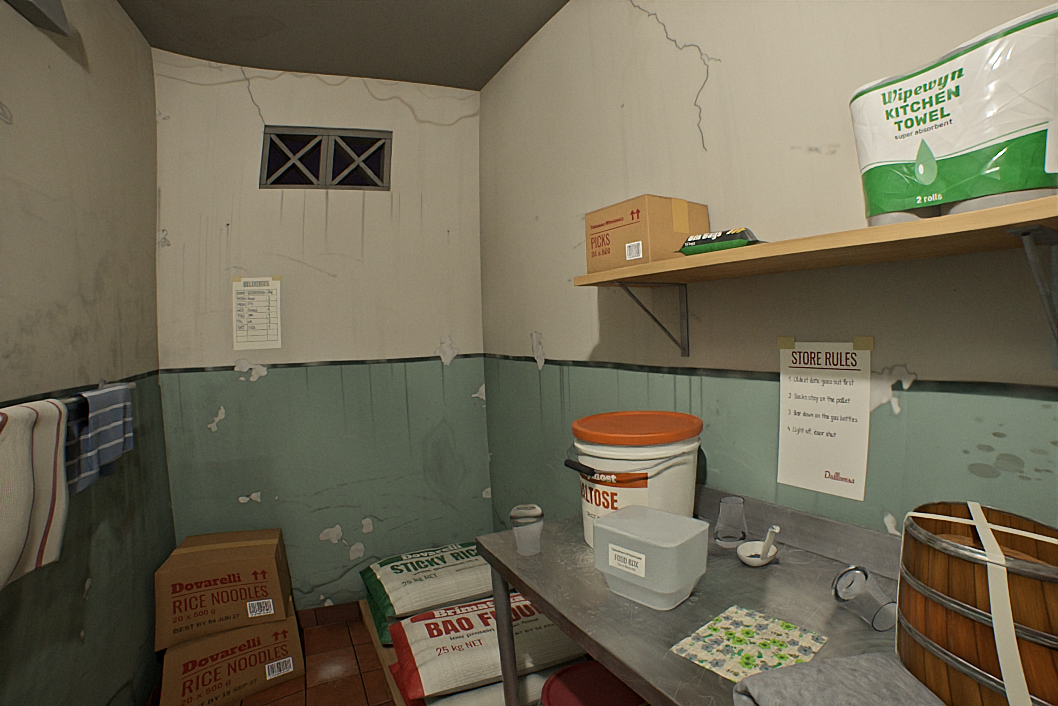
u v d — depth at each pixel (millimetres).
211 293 1747
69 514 1010
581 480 1022
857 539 772
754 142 994
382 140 2138
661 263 934
